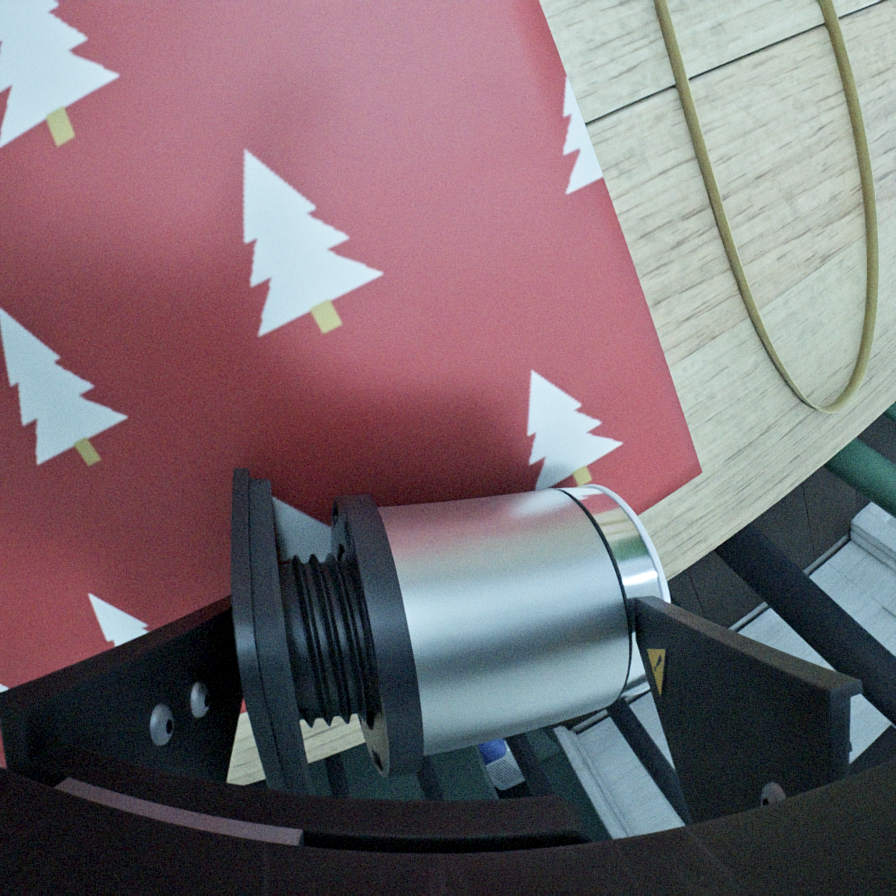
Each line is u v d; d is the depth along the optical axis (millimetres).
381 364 140
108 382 114
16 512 106
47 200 104
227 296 124
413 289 141
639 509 179
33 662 109
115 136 108
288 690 76
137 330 116
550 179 149
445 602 101
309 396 134
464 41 135
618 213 159
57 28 98
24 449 106
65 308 108
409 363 143
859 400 215
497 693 96
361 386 139
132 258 114
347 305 135
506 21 138
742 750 62
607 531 126
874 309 202
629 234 161
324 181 129
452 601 101
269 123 122
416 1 130
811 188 185
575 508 132
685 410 179
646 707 1242
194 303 121
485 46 138
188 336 121
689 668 83
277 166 124
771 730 57
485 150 142
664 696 91
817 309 195
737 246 176
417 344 143
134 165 111
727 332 180
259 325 128
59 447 110
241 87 118
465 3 134
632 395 170
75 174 106
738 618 1366
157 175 114
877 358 215
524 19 140
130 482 119
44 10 96
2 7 91
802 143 180
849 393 207
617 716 271
